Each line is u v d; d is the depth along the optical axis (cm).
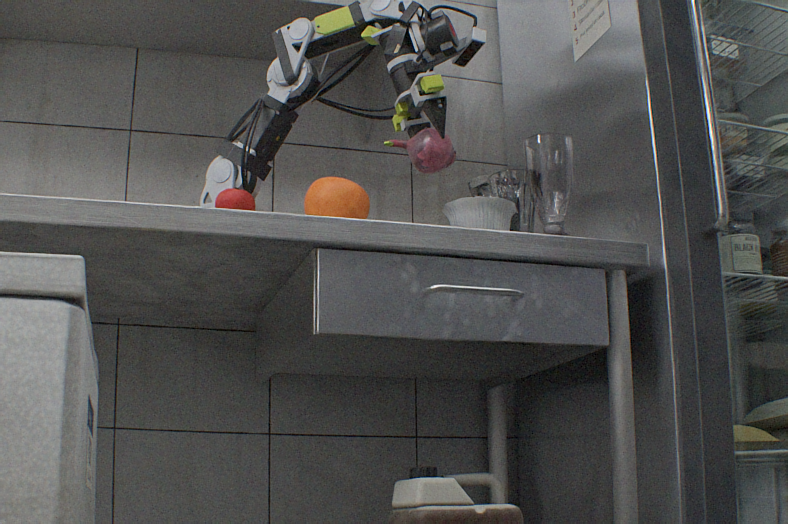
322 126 209.7
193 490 184.2
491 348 159.5
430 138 152.3
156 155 197.8
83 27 191.7
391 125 214.3
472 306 145.2
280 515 187.7
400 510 148.0
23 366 68.3
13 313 69.0
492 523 144.6
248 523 185.6
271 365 169.5
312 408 194.6
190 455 185.7
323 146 208.6
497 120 222.2
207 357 191.2
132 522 179.5
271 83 164.8
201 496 184.4
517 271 148.7
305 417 193.8
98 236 135.1
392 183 211.0
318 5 186.8
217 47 202.8
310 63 164.8
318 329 137.9
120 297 170.7
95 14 186.8
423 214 211.3
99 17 188.1
